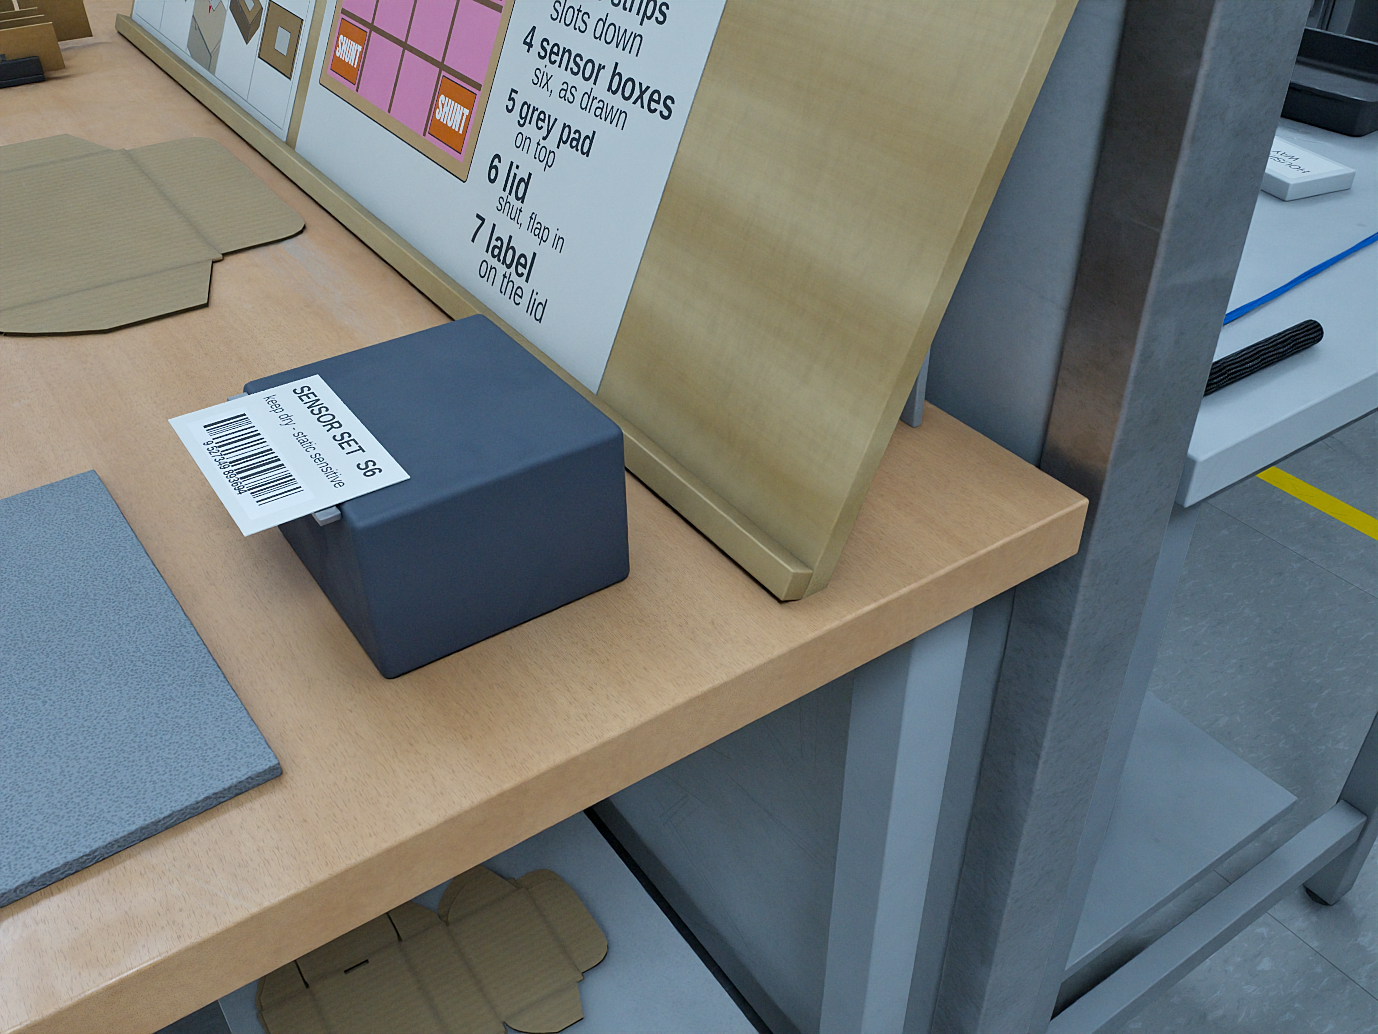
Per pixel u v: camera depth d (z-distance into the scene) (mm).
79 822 405
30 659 468
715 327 546
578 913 1144
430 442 462
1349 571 1875
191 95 1033
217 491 436
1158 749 1293
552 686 464
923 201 459
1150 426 557
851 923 748
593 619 494
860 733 661
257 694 462
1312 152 895
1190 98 460
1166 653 1733
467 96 709
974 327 603
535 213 654
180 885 393
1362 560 1896
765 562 503
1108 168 501
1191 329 535
